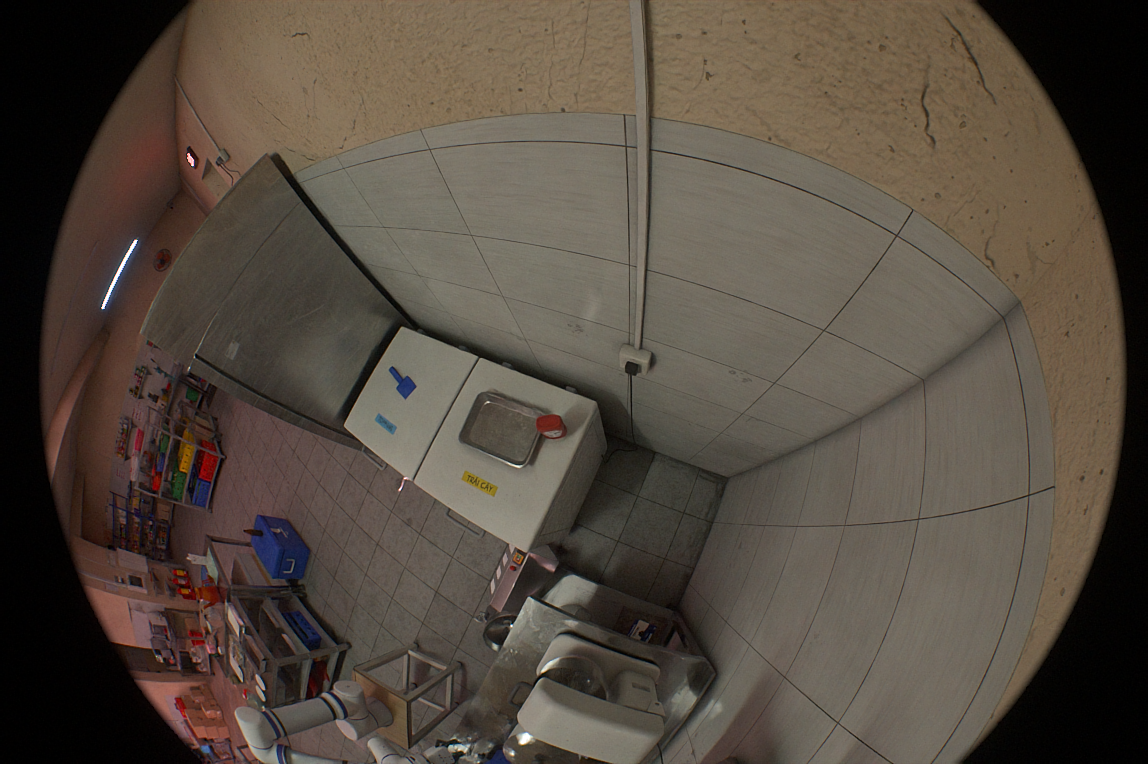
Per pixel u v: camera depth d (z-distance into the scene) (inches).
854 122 6.97
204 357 21.24
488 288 35.73
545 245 24.80
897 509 14.37
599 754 14.30
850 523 19.76
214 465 81.97
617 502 70.00
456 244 29.64
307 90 12.66
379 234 33.59
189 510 77.75
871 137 6.98
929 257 9.12
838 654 11.60
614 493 71.00
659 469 72.05
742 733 13.16
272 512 75.94
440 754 18.23
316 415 43.97
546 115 13.74
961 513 7.77
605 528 67.69
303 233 31.72
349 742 32.83
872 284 13.20
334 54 9.60
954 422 10.92
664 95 10.66
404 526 71.99
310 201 31.24
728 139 11.27
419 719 43.97
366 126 17.02
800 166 10.47
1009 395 5.92
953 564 6.61
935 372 14.11
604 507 69.86
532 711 17.84
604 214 19.40
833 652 12.24
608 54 9.48
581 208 19.68
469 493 41.50
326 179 25.23
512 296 35.17
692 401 39.76
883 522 15.38
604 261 23.76
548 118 13.91
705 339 26.97
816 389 24.86
